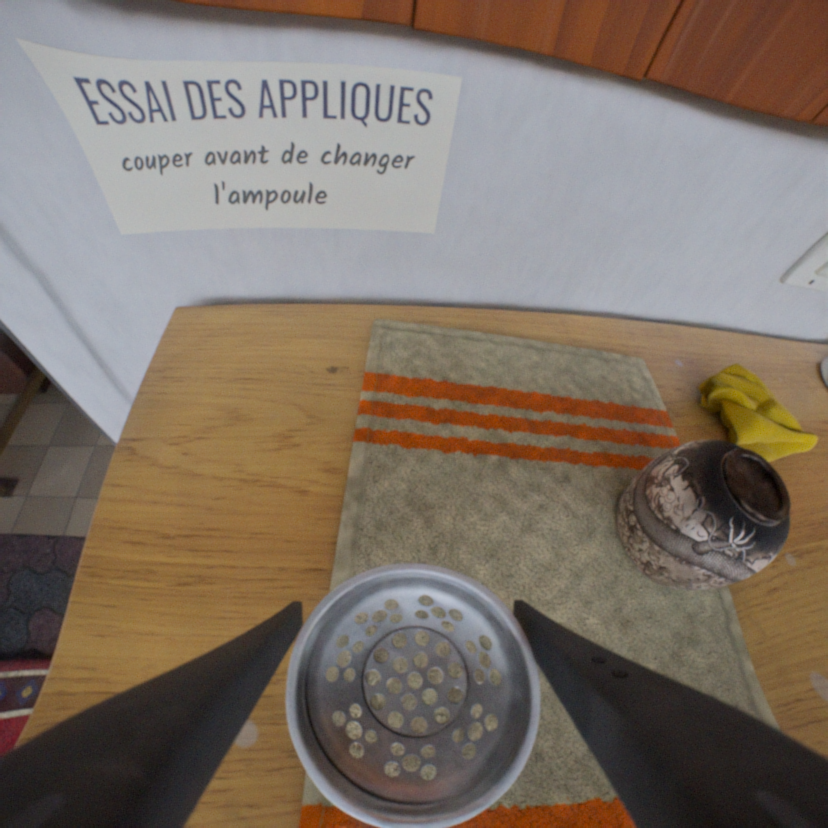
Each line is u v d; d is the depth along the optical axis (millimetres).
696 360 303
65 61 144
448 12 135
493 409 232
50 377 369
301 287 290
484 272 295
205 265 260
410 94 180
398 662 144
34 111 158
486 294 315
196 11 137
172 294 277
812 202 241
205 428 203
